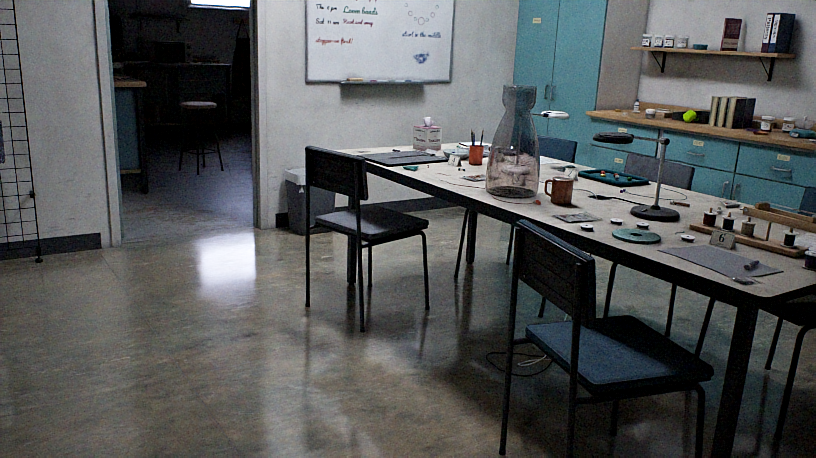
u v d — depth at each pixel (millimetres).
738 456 2388
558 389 2794
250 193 5881
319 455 2291
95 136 4113
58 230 4131
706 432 2529
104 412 2488
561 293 1911
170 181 6201
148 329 3180
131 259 4111
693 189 4306
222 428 2421
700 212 2650
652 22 5023
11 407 2495
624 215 2552
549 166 3484
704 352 3192
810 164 3700
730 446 1995
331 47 4775
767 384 2912
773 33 4112
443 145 4008
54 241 4131
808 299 2551
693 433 2518
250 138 8814
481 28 5435
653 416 2622
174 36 8695
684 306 3747
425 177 3081
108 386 2667
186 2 8672
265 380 2764
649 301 3798
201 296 3595
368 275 3813
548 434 2471
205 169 6786
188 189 5928
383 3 4907
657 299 3833
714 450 2010
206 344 3055
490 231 5041
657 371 1945
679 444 2445
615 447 2410
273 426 2447
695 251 2131
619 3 4859
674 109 4934
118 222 4296
